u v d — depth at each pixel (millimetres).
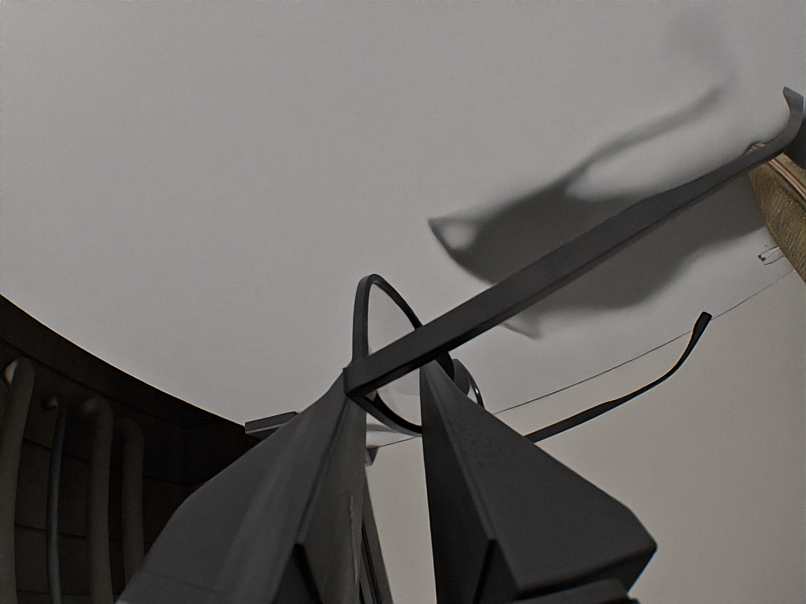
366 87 90
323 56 80
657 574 274
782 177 101
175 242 118
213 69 73
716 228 198
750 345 384
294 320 180
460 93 97
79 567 306
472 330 58
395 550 395
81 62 54
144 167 89
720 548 254
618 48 86
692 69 90
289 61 78
